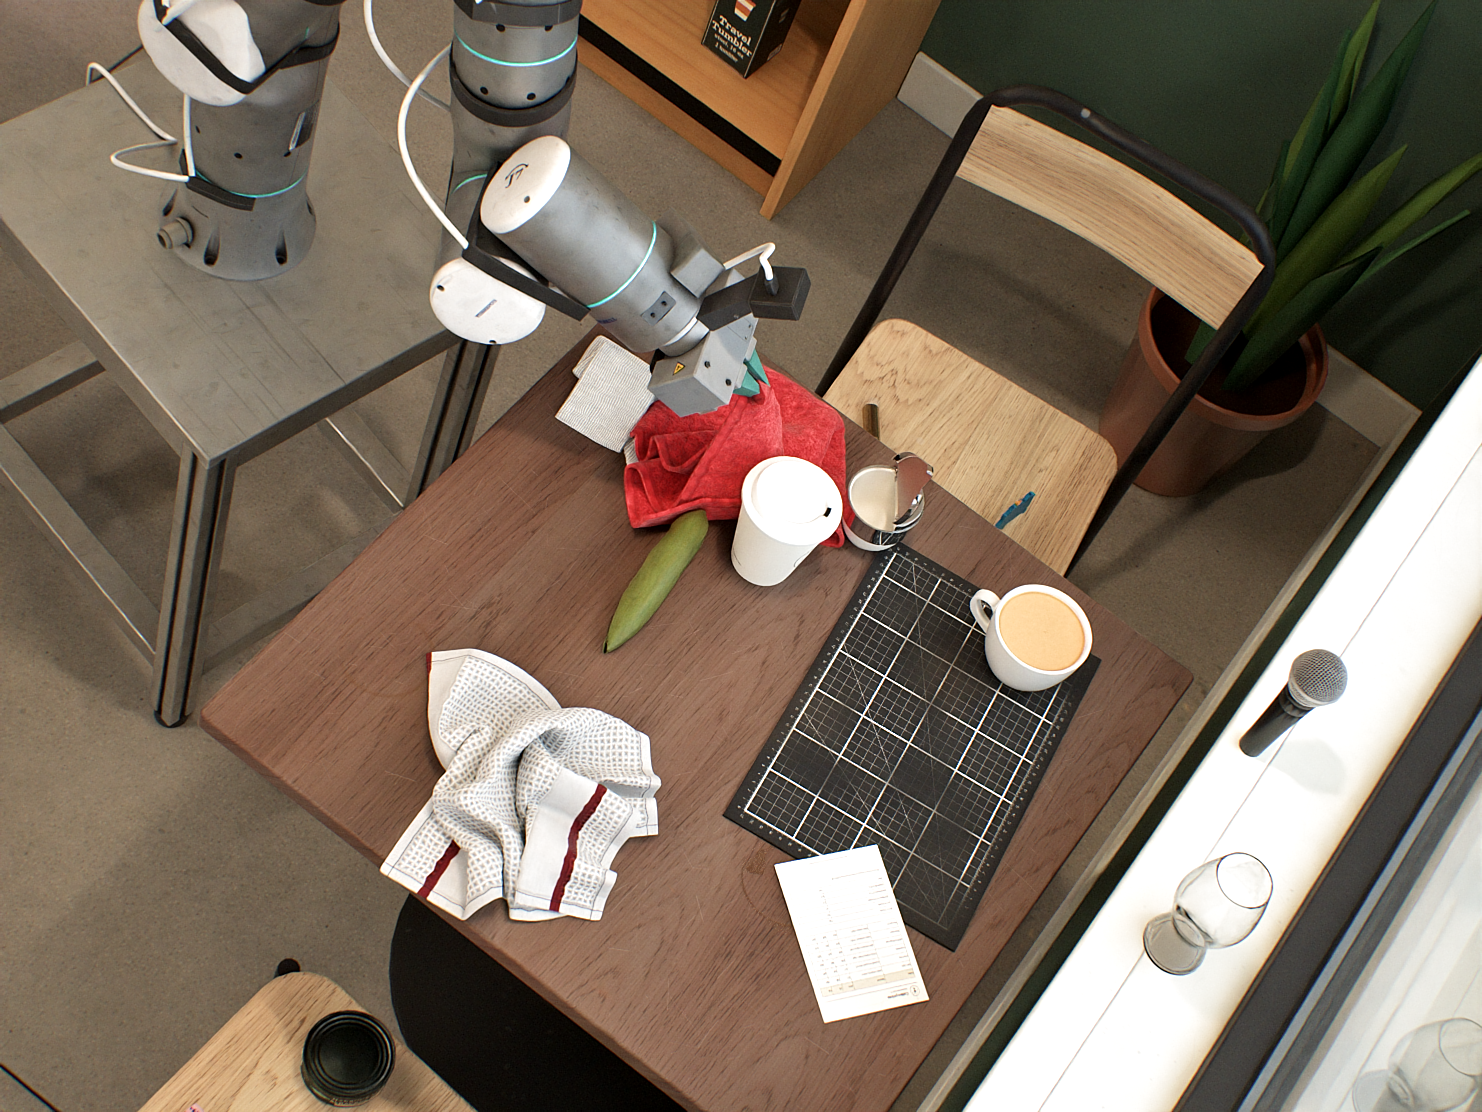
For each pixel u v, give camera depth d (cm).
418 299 259.4
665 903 219.0
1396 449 353.8
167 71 224.0
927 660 238.2
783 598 237.9
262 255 253.6
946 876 227.2
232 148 239.5
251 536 310.7
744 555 234.4
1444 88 320.5
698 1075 211.9
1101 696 241.8
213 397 247.1
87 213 254.0
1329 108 305.3
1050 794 234.8
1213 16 333.9
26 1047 272.4
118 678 296.6
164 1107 227.5
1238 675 327.0
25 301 319.0
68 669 295.5
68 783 288.5
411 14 359.3
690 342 220.1
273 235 252.3
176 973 280.8
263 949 284.8
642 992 214.3
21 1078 270.7
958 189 370.1
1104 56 349.1
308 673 221.0
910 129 373.5
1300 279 327.7
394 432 323.6
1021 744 236.3
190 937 283.2
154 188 257.7
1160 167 266.3
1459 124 322.8
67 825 286.0
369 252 260.7
